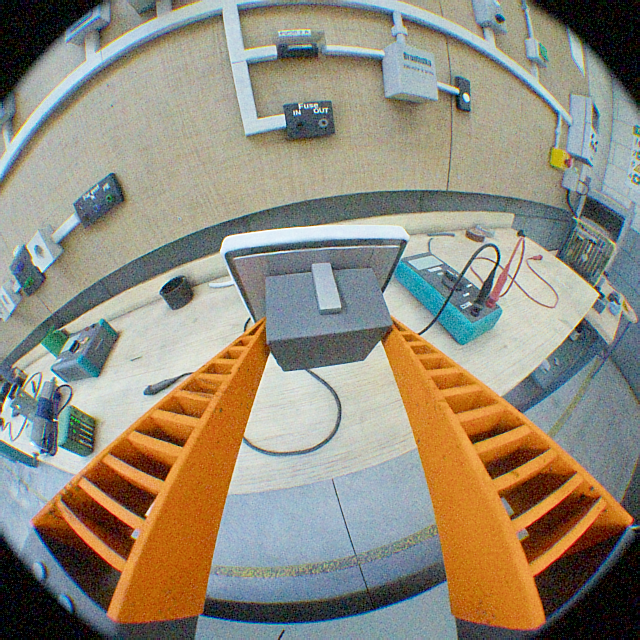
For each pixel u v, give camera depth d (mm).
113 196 214
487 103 212
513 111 209
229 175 287
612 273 555
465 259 387
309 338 73
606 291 373
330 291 76
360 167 330
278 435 193
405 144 303
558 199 434
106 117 113
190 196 289
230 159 268
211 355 282
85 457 146
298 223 427
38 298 233
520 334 228
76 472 121
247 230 408
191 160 245
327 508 667
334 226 76
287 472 164
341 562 470
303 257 79
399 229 78
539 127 222
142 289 394
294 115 231
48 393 180
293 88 201
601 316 306
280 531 595
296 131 252
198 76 140
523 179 371
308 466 168
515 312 260
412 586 318
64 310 332
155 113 159
